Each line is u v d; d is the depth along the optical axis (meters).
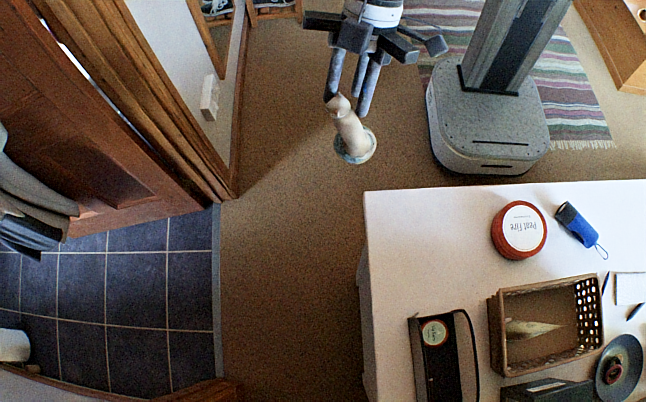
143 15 0.733
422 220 0.598
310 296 1.498
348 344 1.439
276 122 1.728
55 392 1.165
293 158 1.673
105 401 1.244
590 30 1.943
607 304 0.546
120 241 1.567
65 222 1.109
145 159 1.073
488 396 0.511
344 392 1.380
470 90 1.464
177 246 1.560
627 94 1.813
